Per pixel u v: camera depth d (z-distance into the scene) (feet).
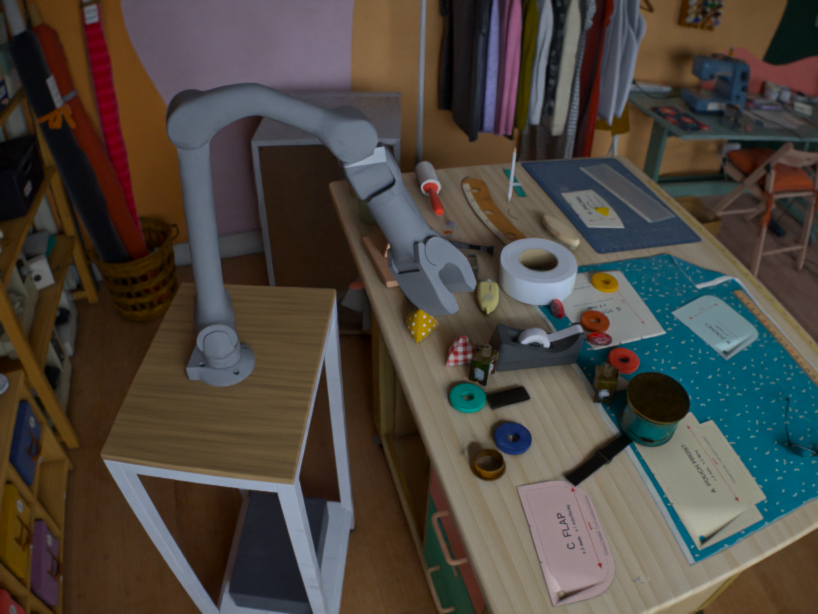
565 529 2.659
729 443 3.011
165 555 3.639
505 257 3.967
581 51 7.051
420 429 3.147
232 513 5.967
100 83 6.655
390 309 3.834
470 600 3.889
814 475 2.797
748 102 9.124
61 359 7.007
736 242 10.071
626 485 2.841
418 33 7.846
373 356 5.903
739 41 9.215
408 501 5.718
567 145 7.937
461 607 4.165
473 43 6.887
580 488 2.832
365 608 5.230
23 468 4.907
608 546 2.579
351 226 4.549
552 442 3.058
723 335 3.678
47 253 7.235
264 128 6.397
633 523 2.671
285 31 7.342
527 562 2.540
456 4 7.006
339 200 4.841
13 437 4.955
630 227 4.630
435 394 3.307
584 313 3.783
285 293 3.901
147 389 3.244
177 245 8.947
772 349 3.585
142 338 7.927
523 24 6.703
